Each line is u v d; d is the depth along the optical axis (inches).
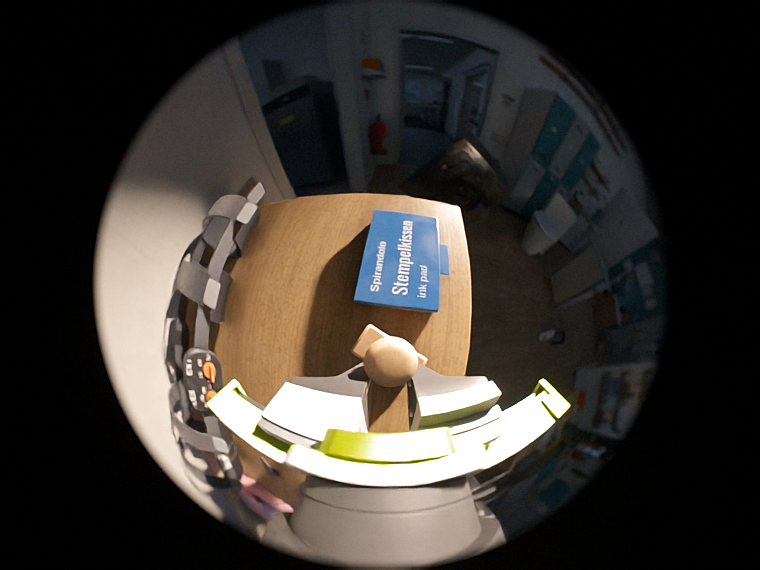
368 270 6.25
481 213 32.28
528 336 36.15
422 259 6.38
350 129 31.50
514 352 34.98
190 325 4.42
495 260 46.81
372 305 6.26
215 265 4.14
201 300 3.22
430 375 3.03
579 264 20.38
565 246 50.08
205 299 3.43
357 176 51.90
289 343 5.81
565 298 28.60
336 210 8.31
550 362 29.64
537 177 28.38
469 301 6.33
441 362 5.50
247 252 7.68
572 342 29.18
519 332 37.22
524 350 34.54
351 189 59.08
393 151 59.85
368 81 17.45
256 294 6.63
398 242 6.68
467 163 24.24
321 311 6.33
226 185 6.42
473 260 46.79
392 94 26.74
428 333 5.95
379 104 32.88
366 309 6.35
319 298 6.53
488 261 46.66
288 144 34.81
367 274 6.20
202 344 2.89
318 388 2.37
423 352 5.69
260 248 7.69
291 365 5.45
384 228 6.96
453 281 6.67
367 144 44.58
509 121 19.54
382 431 4.38
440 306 6.31
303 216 8.32
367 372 2.99
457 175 28.24
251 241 8.00
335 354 5.71
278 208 8.92
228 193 7.15
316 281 6.81
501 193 26.85
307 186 63.76
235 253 7.49
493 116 22.10
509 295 42.10
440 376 2.89
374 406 4.90
